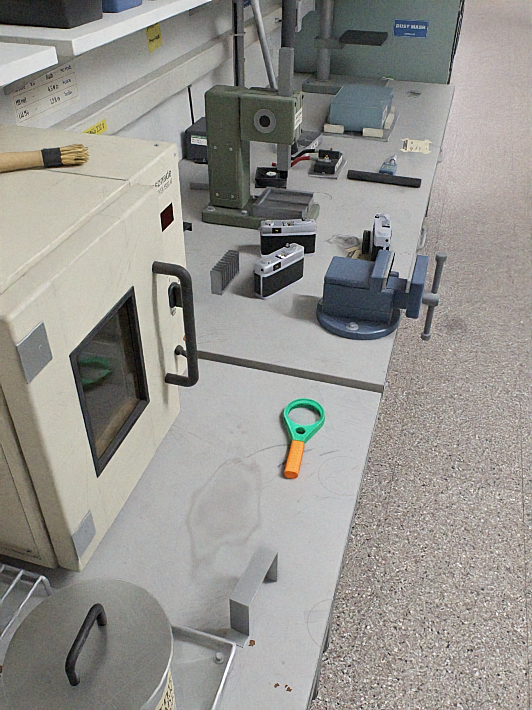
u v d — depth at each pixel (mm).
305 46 2540
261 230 1281
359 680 1512
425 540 1835
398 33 2417
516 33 7964
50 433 577
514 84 5963
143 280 708
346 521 776
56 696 479
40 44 834
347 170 1712
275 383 987
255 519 777
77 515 657
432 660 1553
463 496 1967
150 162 748
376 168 1726
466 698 1481
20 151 773
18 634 518
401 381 2416
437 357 2539
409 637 1599
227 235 1395
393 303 1077
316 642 652
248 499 802
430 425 2222
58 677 490
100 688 484
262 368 1038
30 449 581
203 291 1205
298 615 676
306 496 806
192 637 647
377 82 2342
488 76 6200
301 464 850
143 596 546
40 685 485
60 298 553
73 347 589
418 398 2338
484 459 2094
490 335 2665
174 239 851
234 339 1080
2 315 492
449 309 2824
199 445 878
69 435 611
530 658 1558
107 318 639
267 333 1095
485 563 1774
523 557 1791
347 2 2406
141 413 765
